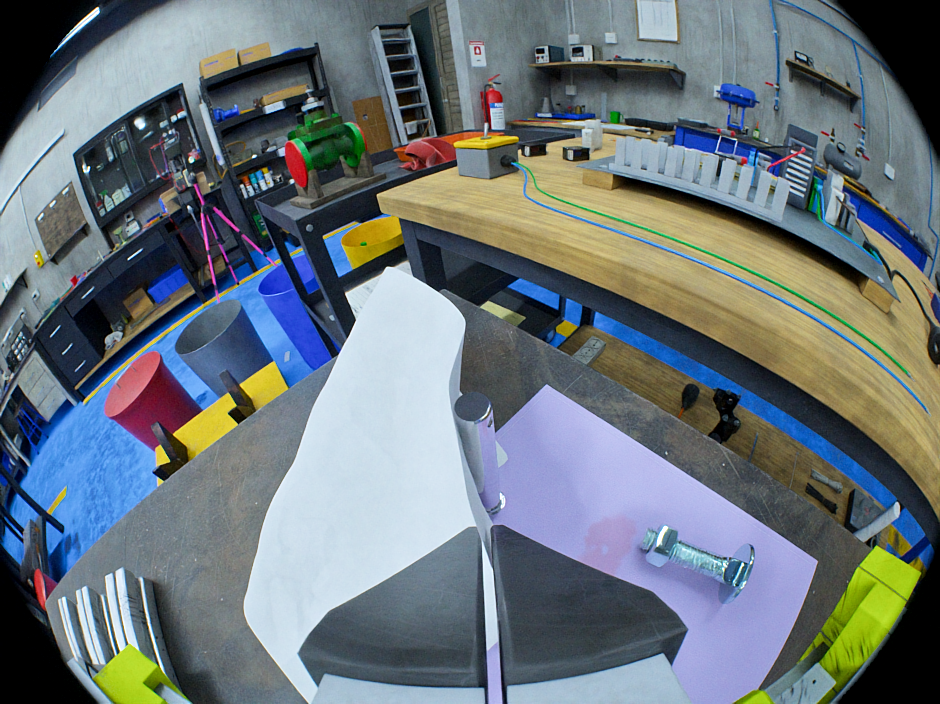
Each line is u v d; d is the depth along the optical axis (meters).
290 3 1.680
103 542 0.127
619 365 0.950
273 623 0.106
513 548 0.068
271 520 0.141
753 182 0.277
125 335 1.838
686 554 0.106
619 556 0.125
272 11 1.631
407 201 0.363
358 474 0.165
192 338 1.085
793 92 0.881
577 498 0.151
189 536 0.147
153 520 0.152
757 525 0.115
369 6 2.195
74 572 0.090
